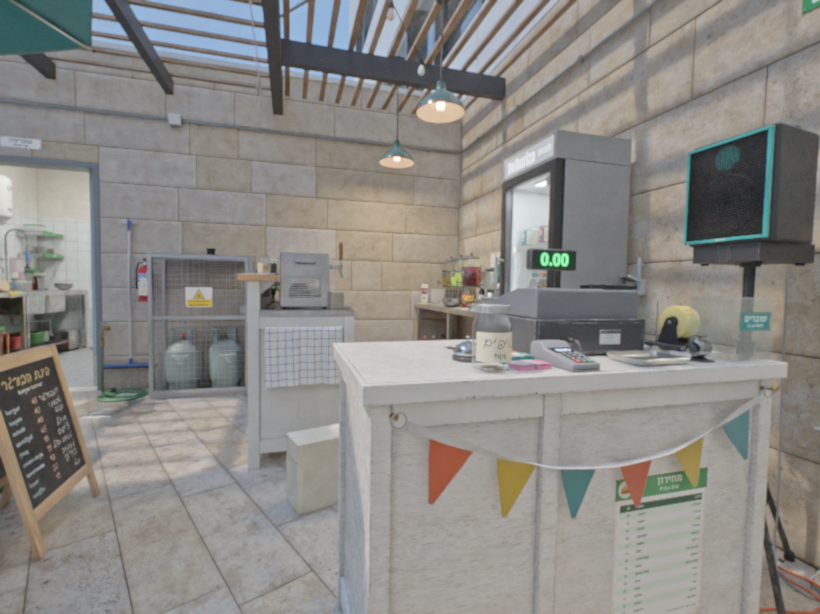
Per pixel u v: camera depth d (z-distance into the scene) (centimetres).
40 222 615.5
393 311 467.4
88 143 377.5
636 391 98.8
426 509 86.5
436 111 292.1
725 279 187.2
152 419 310.4
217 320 416.2
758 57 174.2
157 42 333.6
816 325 154.8
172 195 398.8
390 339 468.3
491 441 90.0
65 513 183.4
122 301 391.8
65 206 623.4
